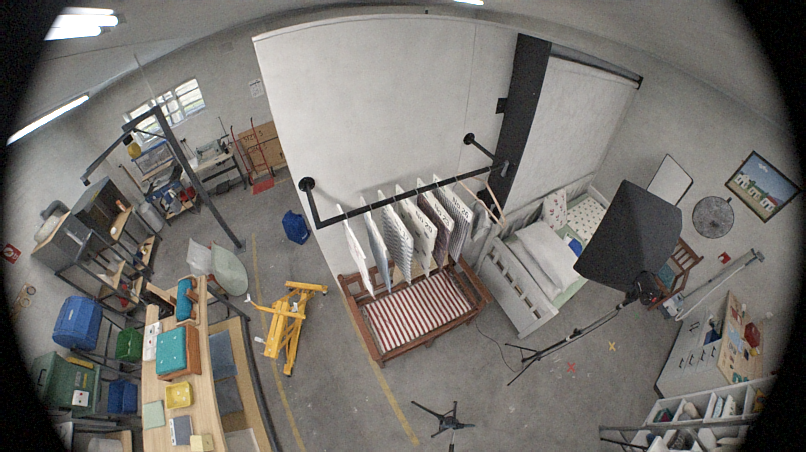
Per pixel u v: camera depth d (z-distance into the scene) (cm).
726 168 105.2
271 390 170.3
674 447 68.3
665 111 154.3
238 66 256.8
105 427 67.8
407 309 185.2
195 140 292.7
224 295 226.5
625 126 215.2
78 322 89.8
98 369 92.9
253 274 254.0
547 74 106.8
